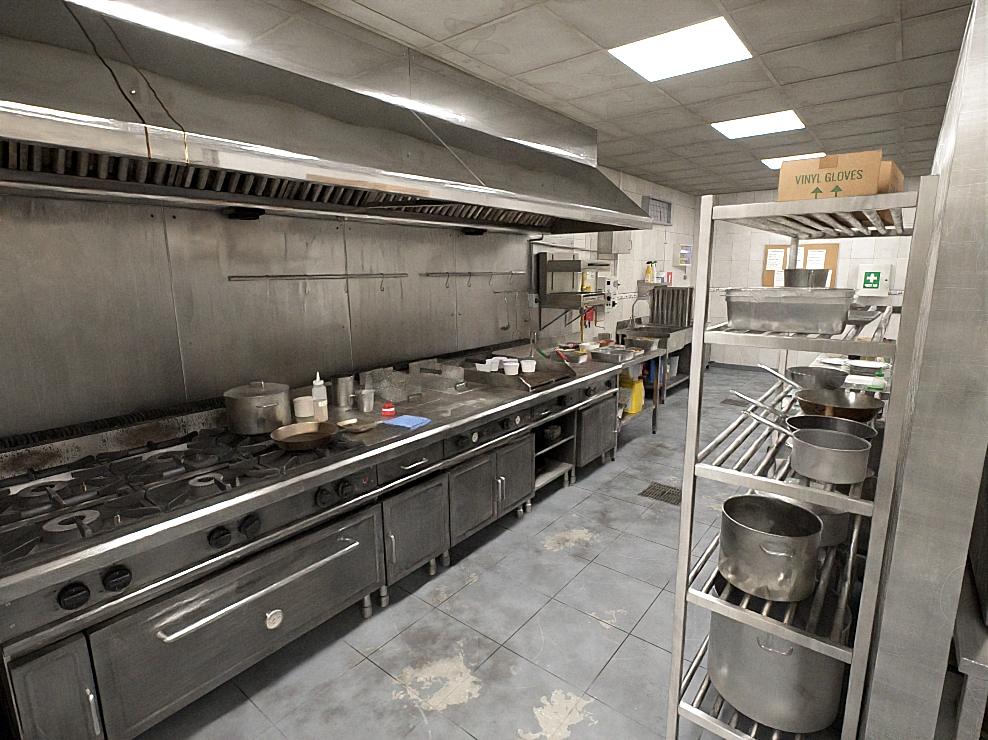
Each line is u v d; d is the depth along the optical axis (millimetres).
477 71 2906
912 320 1146
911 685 1192
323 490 2053
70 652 1445
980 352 1030
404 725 1832
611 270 5985
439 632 2299
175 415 2348
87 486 1976
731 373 7837
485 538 3098
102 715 1530
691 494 1530
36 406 2106
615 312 6284
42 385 2114
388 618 2395
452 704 1919
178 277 2465
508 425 2980
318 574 2070
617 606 2466
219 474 1960
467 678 2040
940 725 1590
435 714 1876
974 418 1051
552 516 3367
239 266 2685
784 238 7428
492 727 1821
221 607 1770
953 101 1396
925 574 1143
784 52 2683
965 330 1039
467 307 4131
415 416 2699
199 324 2562
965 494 1079
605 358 4275
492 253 4303
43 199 2053
